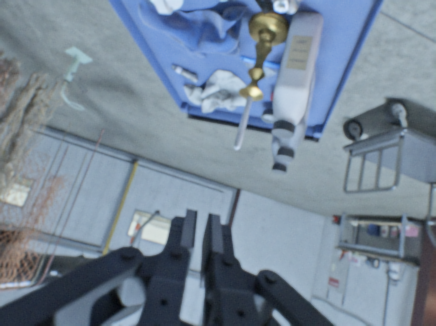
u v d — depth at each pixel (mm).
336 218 7413
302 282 7813
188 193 7351
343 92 2138
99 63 2786
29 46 2852
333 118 2563
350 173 3912
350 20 492
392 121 1987
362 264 6503
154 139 5074
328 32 531
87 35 2353
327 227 8141
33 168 6415
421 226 5289
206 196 7476
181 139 4594
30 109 1573
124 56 2521
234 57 687
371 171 3609
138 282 104
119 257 103
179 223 143
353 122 2449
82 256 2578
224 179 6962
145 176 7110
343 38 535
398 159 1903
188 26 589
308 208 7714
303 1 481
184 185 7357
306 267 7926
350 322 6314
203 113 1015
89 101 4013
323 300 7257
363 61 1765
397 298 5441
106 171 6861
